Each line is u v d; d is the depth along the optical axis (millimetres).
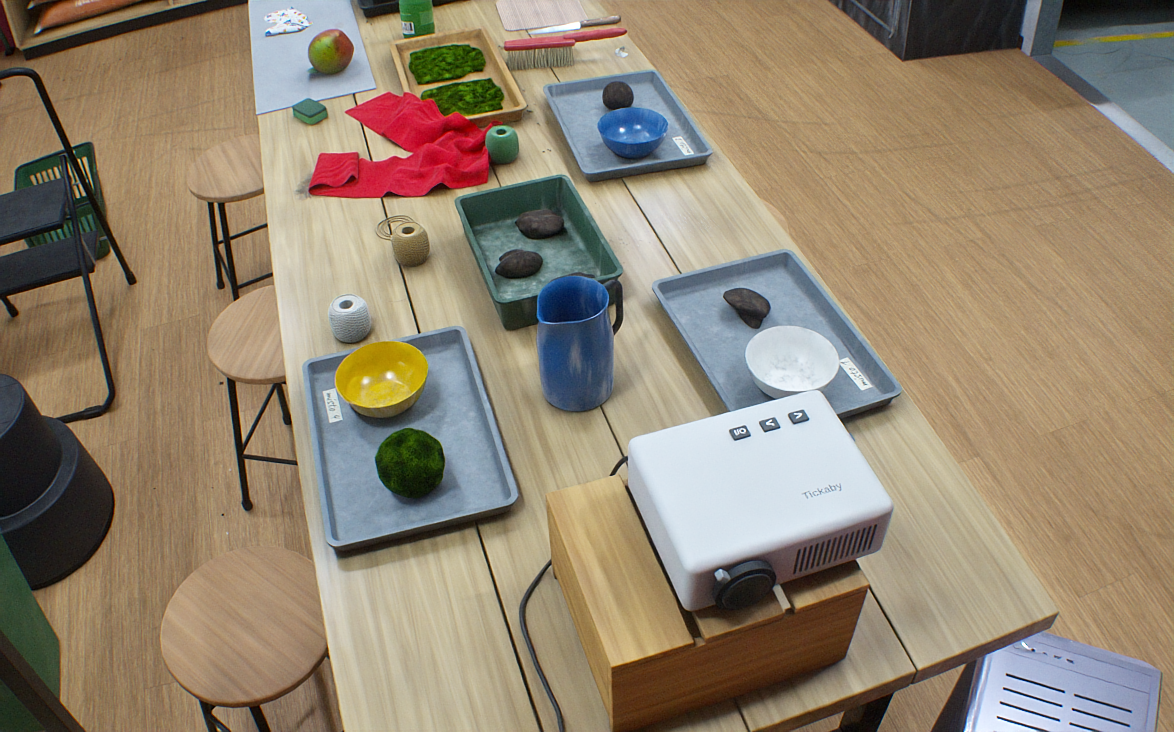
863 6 4034
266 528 2292
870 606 1233
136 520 2309
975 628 1201
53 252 2714
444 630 1225
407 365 1521
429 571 1288
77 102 3892
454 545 1317
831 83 3737
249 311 2134
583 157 1967
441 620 1235
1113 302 2804
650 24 4122
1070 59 3951
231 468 2425
